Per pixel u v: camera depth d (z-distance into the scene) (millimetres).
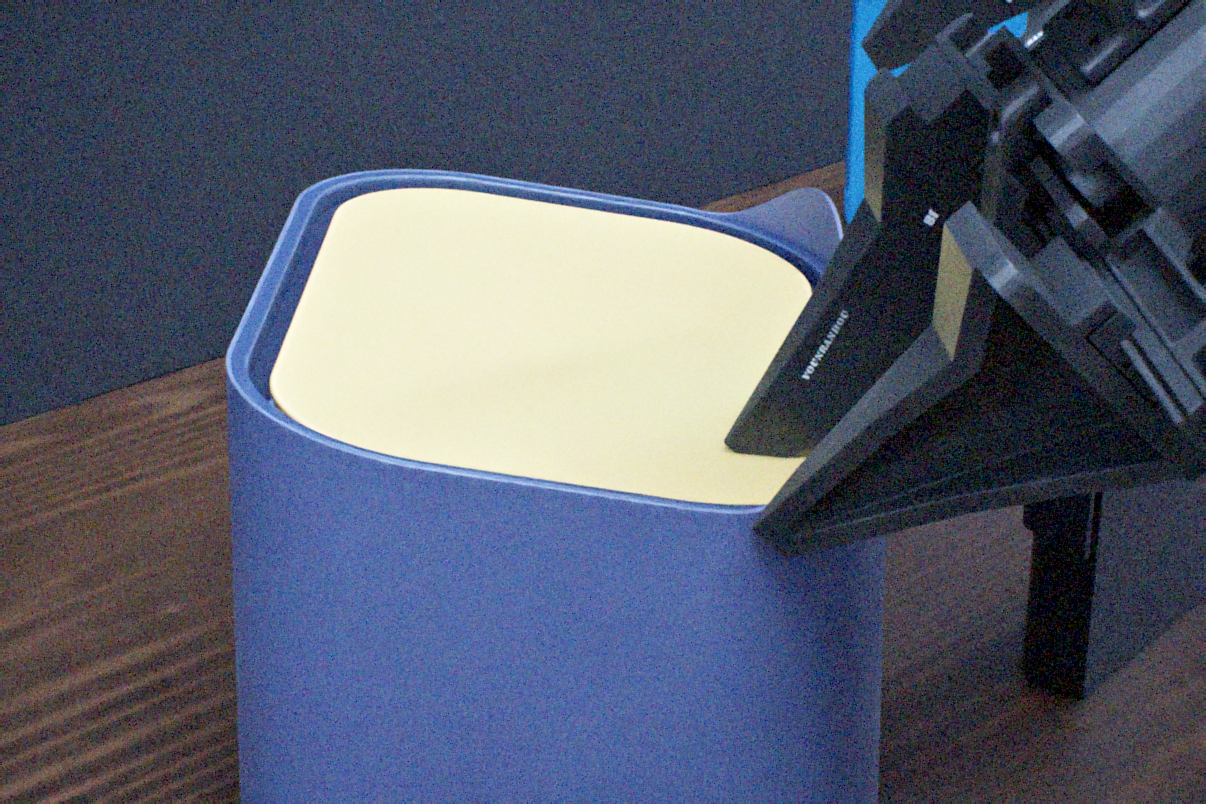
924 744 596
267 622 475
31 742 597
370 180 612
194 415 803
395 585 455
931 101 466
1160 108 411
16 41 756
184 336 840
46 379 801
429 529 450
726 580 453
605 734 466
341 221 581
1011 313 421
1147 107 412
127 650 643
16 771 584
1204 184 412
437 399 484
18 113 764
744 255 607
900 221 468
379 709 466
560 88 946
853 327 474
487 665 460
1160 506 627
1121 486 423
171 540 710
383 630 459
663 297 566
